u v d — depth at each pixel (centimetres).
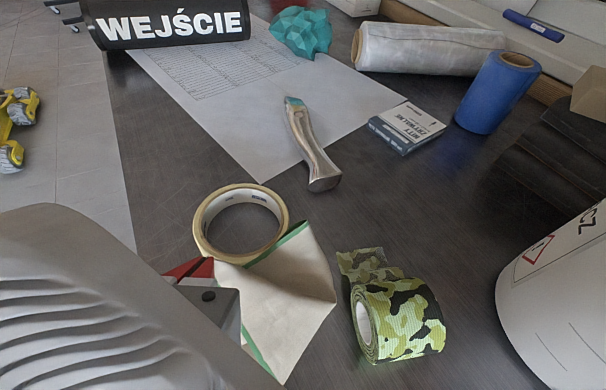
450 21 61.8
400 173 35.6
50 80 188.9
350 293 25.0
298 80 48.7
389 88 49.4
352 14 71.1
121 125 37.6
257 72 49.5
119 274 5.0
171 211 29.3
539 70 35.0
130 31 46.4
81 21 234.3
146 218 28.5
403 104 43.1
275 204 28.3
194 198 30.6
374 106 45.1
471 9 62.1
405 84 50.7
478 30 48.3
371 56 47.5
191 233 27.8
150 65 48.3
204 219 26.9
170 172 32.8
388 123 39.6
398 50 47.0
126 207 127.4
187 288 12.8
